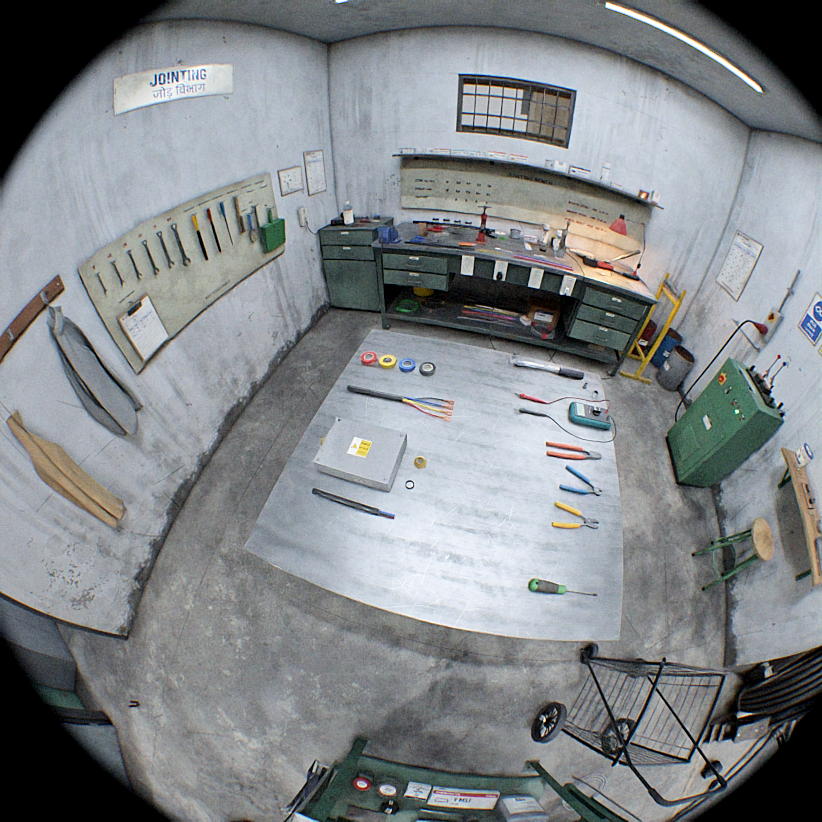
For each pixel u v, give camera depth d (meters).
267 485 1.656
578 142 1.524
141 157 0.537
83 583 0.556
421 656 1.086
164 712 0.494
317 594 1.261
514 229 2.278
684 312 2.289
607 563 0.656
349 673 0.998
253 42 0.527
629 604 1.185
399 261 2.163
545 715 0.808
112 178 0.450
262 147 1.285
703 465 1.425
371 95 1.529
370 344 1.243
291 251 2.111
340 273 2.611
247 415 2.019
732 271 1.460
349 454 0.814
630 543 1.437
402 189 2.245
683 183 1.370
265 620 1.119
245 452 1.802
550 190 1.930
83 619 0.450
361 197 2.395
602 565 0.654
